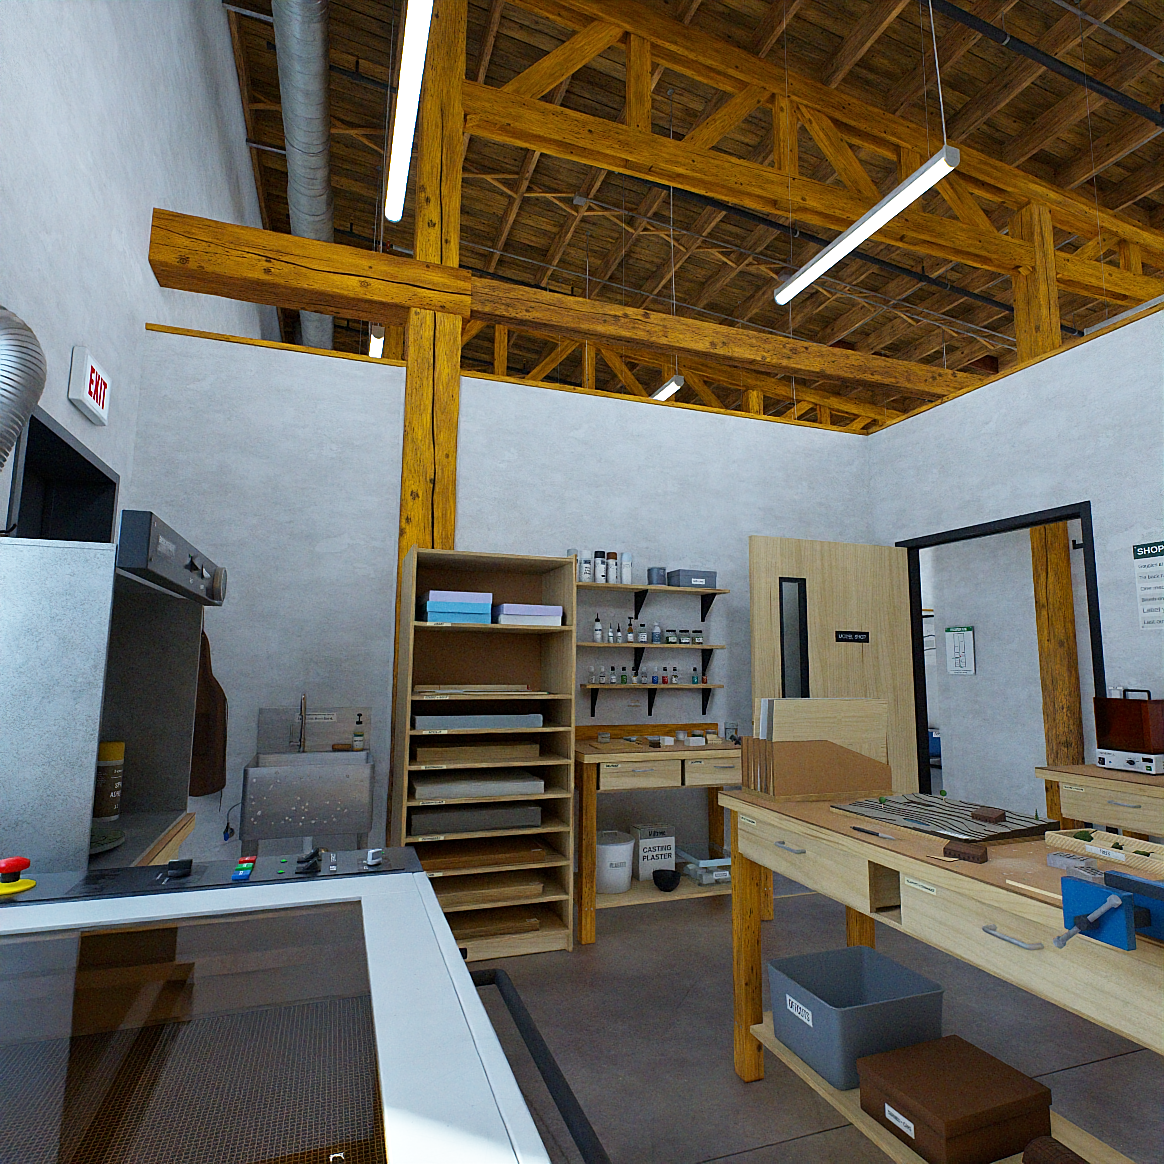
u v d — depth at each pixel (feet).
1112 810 9.128
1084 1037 8.300
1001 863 5.057
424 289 13.037
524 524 13.392
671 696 14.010
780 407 36.085
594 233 24.849
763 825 7.139
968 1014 8.825
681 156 15.470
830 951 7.598
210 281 12.120
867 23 15.974
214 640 11.384
